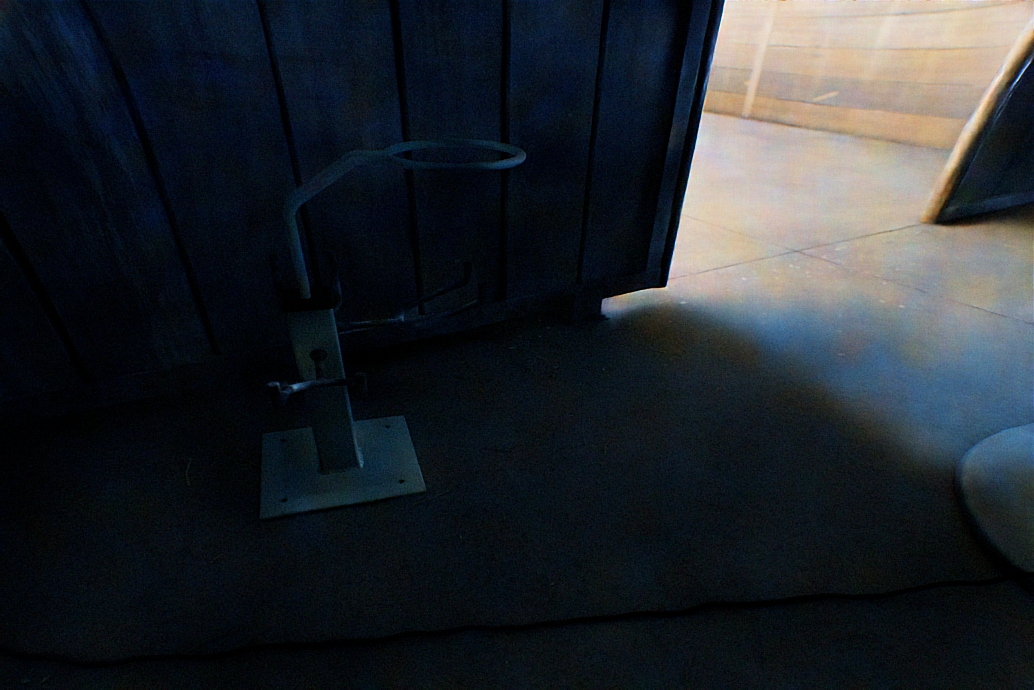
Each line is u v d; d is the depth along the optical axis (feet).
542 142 3.609
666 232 4.464
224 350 3.369
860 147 10.055
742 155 9.462
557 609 2.320
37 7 2.390
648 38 3.588
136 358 3.172
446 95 3.214
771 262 5.533
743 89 12.334
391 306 3.718
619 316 4.528
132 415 3.343
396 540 2.597
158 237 2.921
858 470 3.056
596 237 4.195
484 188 3.598
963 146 6.109
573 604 2.340
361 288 3.560
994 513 2.716
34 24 2.404
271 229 3.143
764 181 8.083
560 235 4.034
